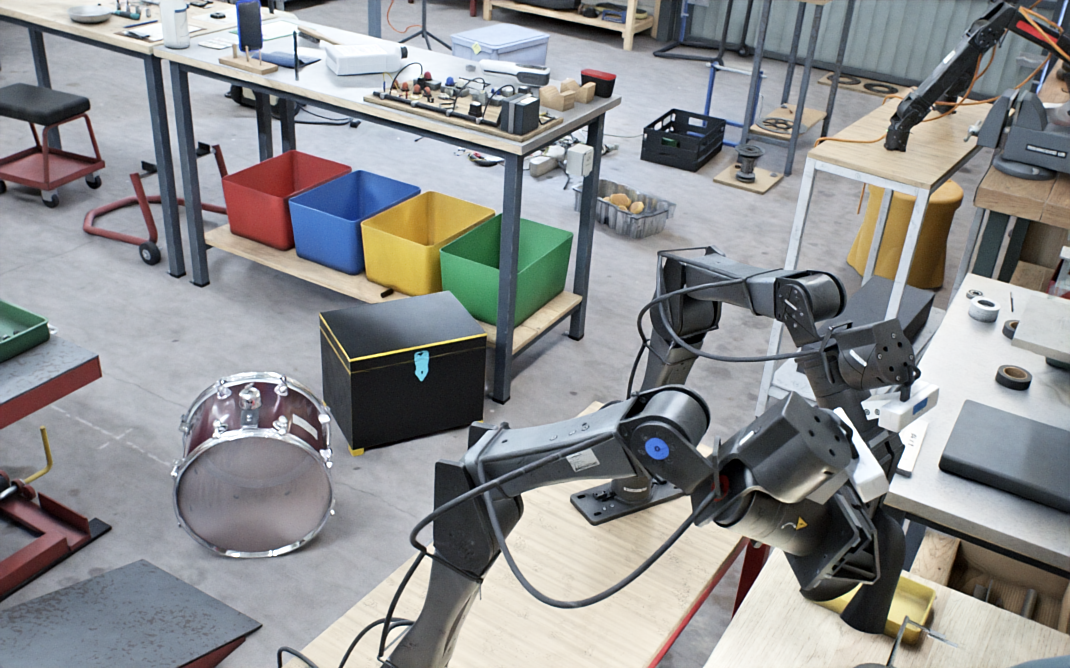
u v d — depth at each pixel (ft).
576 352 11.673
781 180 16.873
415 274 11.074
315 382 10.774
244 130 17.141
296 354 11.222
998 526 5.028
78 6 11.757
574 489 5.572
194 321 11.676
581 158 9.910
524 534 5.229
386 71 10.735
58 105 13.575
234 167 15.715
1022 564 7.807
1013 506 5.174
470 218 11.984
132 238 12.948
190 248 12.168
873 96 21.522
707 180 16.638
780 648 4.551
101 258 12.841
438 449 9.920
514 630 4.664
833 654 4.543
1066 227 8.459
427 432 10.008
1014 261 13.163
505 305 10.100
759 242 14.664
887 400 3.864
